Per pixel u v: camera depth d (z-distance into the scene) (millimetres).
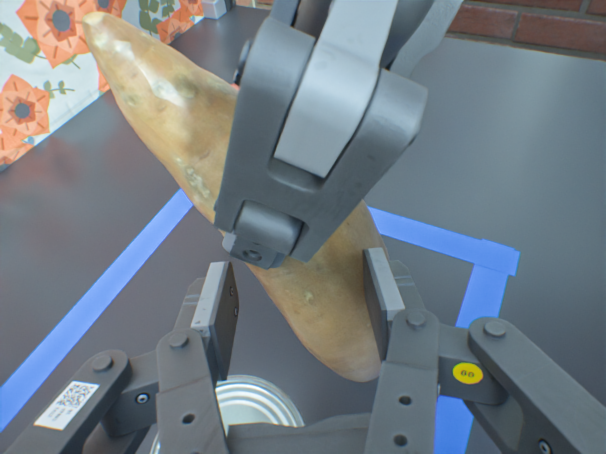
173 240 413
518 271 363
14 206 459
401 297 131
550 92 521
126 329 354
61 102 541
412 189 433
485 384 109
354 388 310
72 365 337
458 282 360
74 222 438
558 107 501
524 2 904
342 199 74
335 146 62
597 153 447
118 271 393
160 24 646
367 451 77
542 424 88
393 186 438
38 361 341
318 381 315
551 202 409
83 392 102
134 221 432
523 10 916
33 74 499
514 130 480
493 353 102
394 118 57
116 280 387
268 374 321
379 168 64
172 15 662
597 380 302
